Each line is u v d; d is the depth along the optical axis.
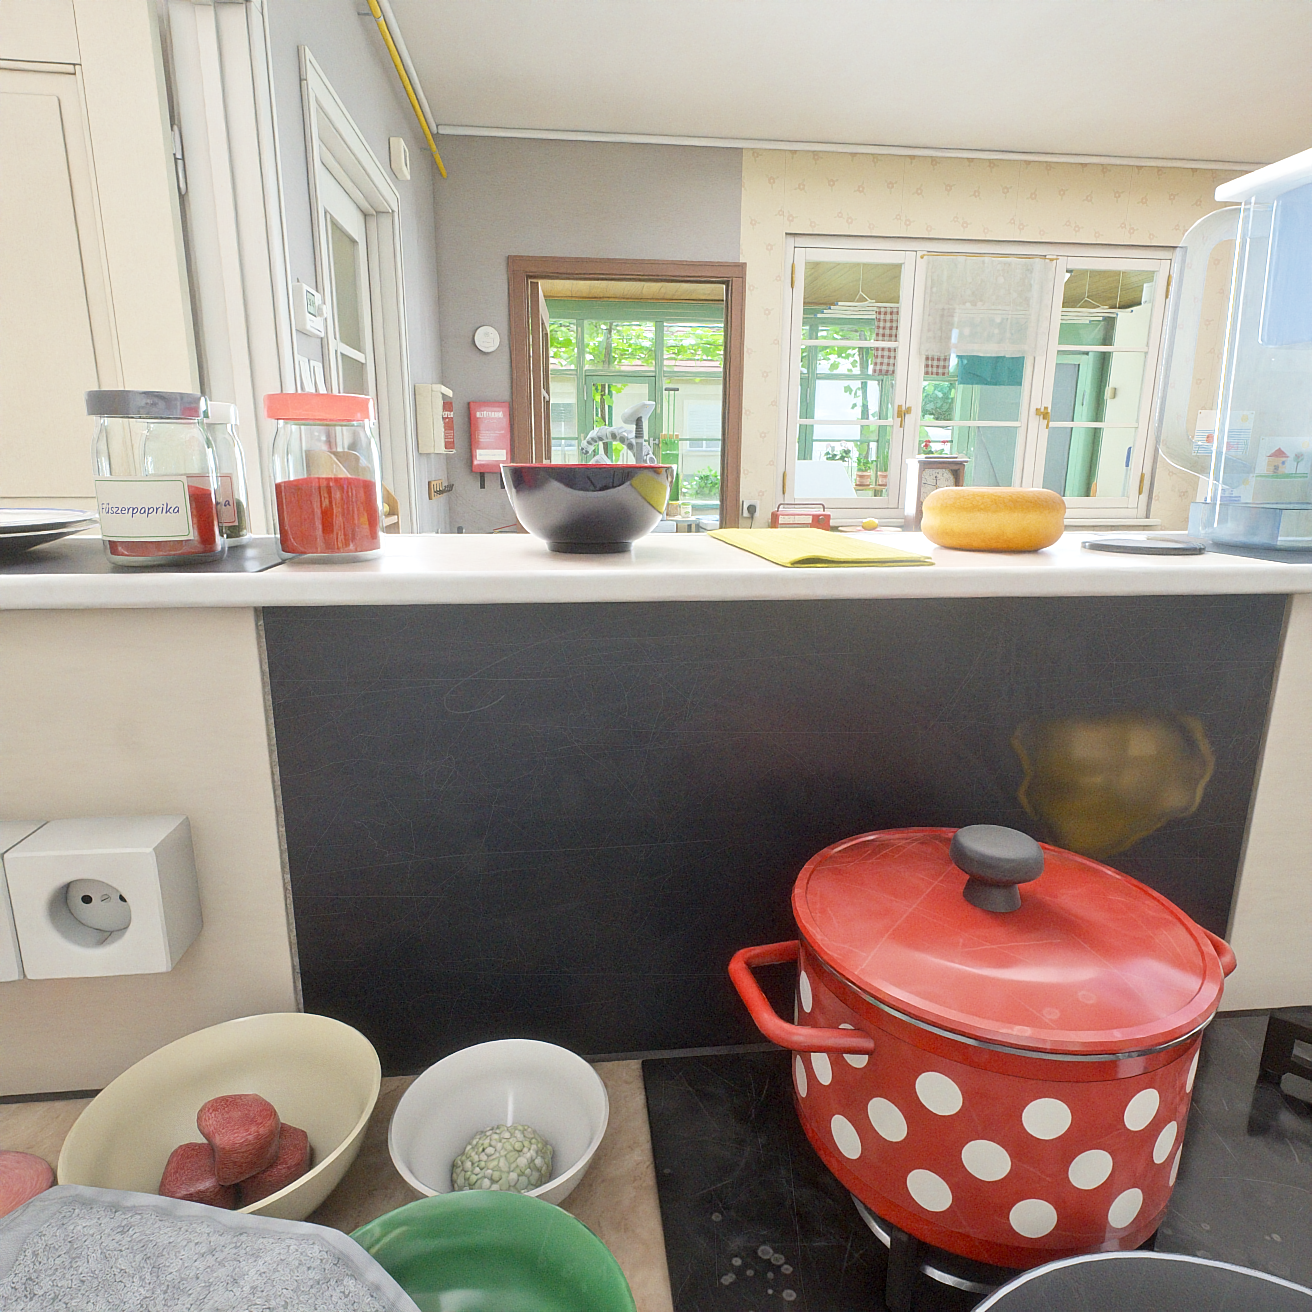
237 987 0.491
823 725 0.493
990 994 0.328
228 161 1.426
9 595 0.414
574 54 2.794
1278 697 0.521
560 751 0.479
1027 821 0.522
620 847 0.497
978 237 3.739
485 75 2.952
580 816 0.489
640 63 2.855
